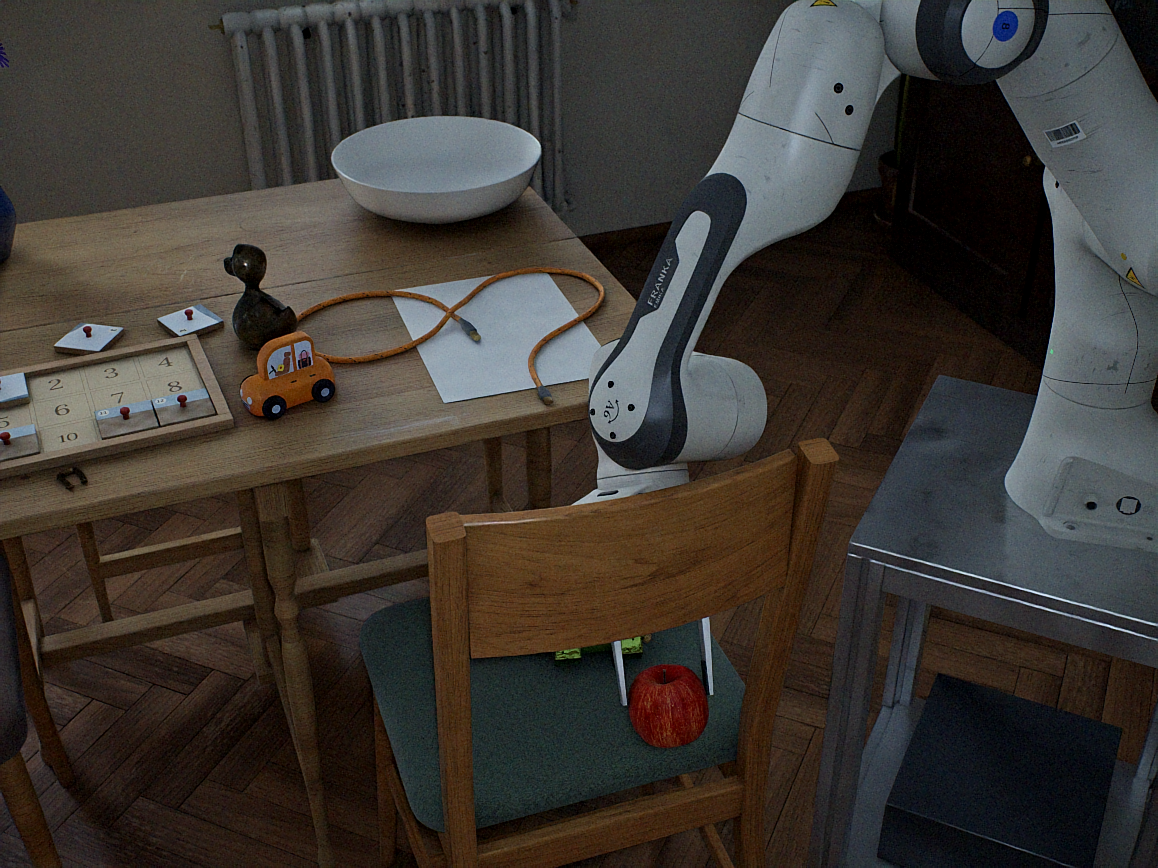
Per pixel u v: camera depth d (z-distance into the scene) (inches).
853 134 44.27
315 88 124.68
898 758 73.78
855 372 121.02
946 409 64.86
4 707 60.26
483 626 46.62
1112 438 54.76
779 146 43.97
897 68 45.69
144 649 90.48
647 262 140.51
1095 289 53.59
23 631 76.17
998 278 123.41
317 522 102.46
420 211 72.47
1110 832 69.38
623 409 44.97
